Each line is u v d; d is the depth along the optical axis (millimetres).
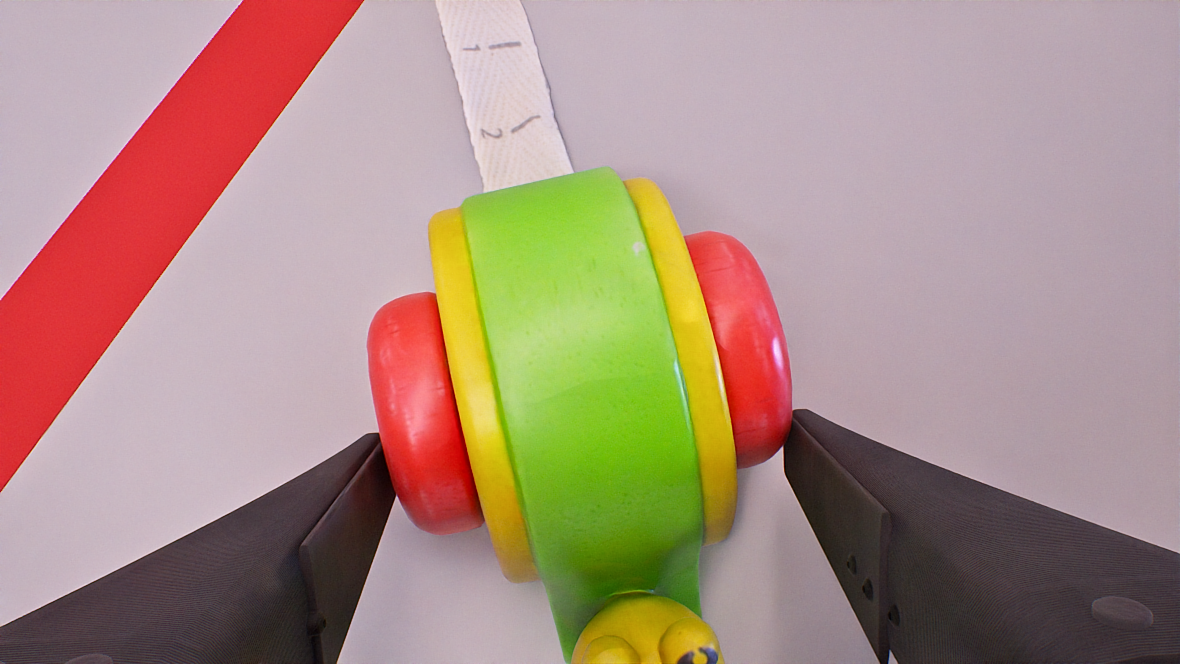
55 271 208
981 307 202
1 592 179
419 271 207
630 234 135
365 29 236
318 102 227
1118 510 184
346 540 126
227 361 199
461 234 143
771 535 182
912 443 190
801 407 193
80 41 236
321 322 202
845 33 234
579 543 136
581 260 133
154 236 212
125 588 96
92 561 182
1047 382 195
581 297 131
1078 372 196
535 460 129
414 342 145
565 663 173
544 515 132
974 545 96
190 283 207
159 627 87
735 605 177
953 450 189
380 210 214
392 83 229
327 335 201
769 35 234
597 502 133
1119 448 189
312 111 226
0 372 198
